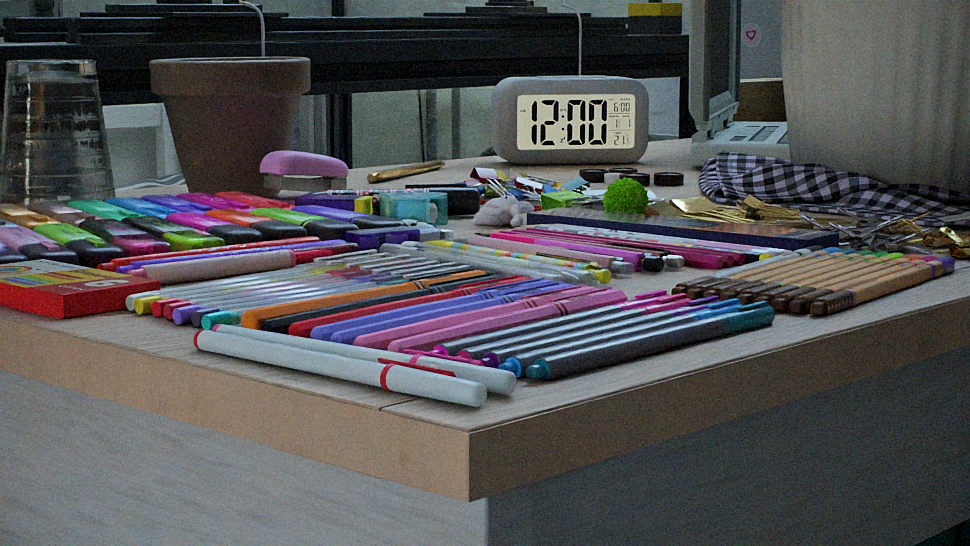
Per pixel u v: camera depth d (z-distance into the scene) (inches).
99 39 73.42
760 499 28.91
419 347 24.47
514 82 55.24
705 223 37.21
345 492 23.99
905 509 33.02
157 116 149.60
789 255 33.18
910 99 43.56
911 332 28.59
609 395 22.40
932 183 44.12
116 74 74.23
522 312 26.29
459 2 127.28
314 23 83.36
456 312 26.63
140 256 32.09
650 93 138.09
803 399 29.62
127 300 28.33
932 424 33.48
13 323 27.61
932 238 36.97
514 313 26.21
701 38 53.50
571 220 38.35
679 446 26.89
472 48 92.16
